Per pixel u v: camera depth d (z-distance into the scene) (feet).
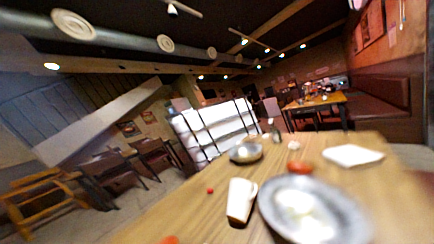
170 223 1.214
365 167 1.226
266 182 1.161
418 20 2.852
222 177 1.739
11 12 2.916
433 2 2.461
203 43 7.383
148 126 11.676
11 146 5.158
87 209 5.142
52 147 5.961
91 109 9.116
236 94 23.235
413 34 3.093
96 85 9.507
